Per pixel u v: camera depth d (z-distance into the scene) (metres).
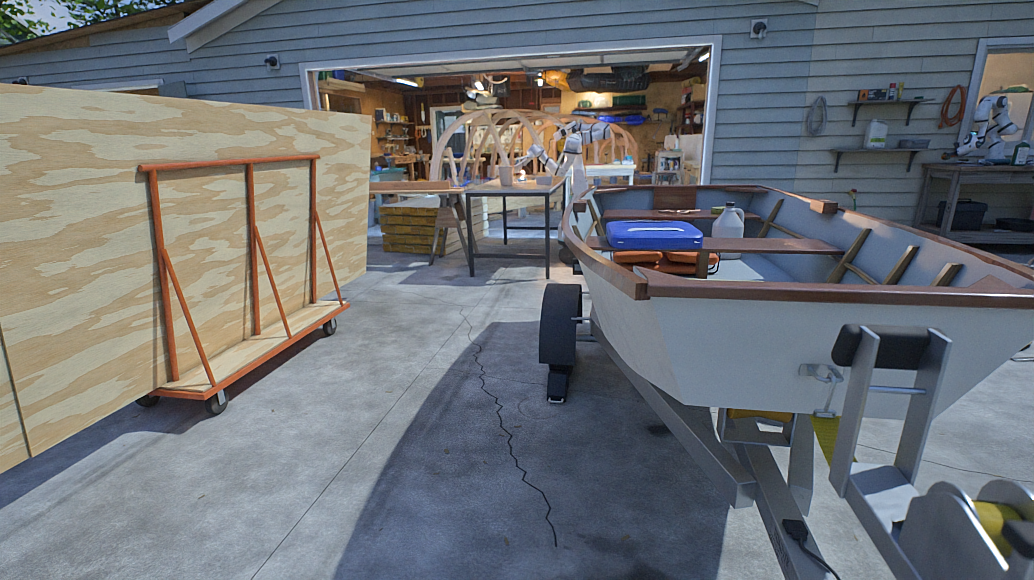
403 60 5.800
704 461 1.268
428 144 12.873
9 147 1.403
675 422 1.422
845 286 0.794
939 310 0.778
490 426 2.088
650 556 1.411
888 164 5.146
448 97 12.406
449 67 7.546
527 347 2.877
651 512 1.579
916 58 4.817
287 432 2.081
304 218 2.943
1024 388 2.246
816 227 2.211
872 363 0.641
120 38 6.462
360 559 1.429
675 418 1.420
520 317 3.370
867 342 0.650
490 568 1.387
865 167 5.196
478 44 5.598
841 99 5.049
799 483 1.115
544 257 4.221
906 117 4.975
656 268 2.342
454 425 2.102
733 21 5.039
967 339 0.800
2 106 1.366
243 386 2.496
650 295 0.840
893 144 5.073
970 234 4.668
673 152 8.003
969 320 0.779
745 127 5.313
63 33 6.384
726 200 3.042
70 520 1.599
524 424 2.096
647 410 2.175
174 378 2.151
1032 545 0.370
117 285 1.828
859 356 0.669
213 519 1.596
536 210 8.338
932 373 0.642
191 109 2.003
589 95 11.638
